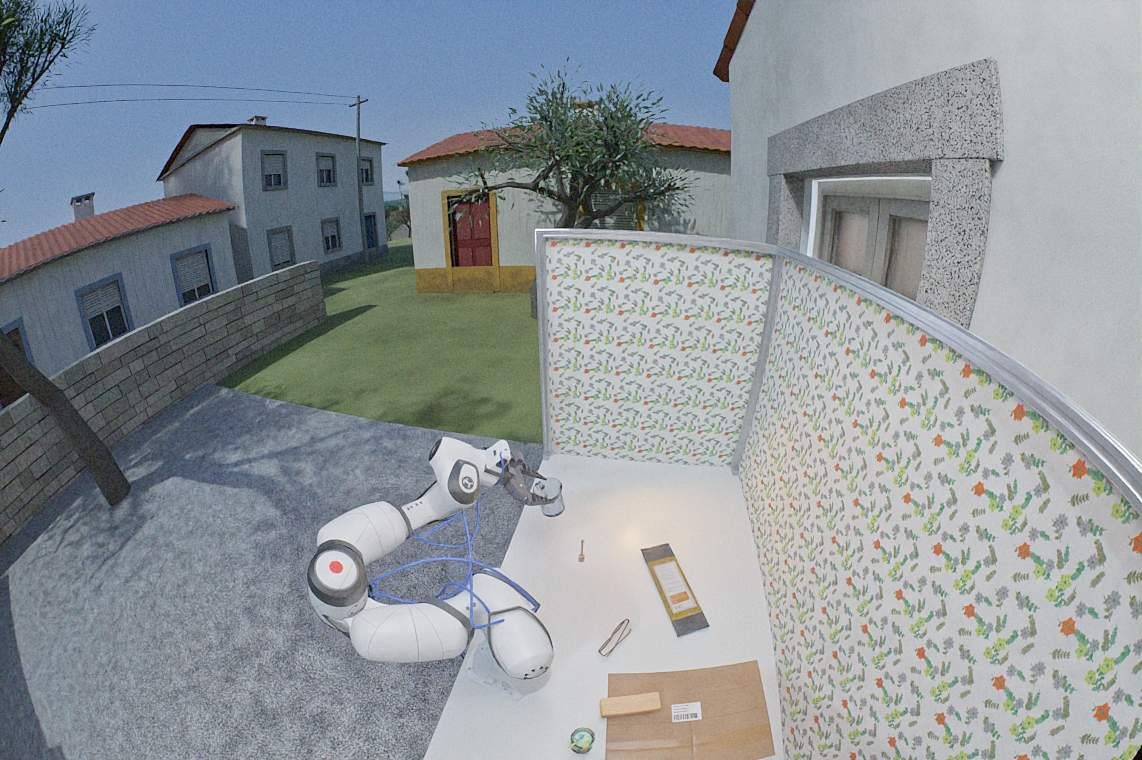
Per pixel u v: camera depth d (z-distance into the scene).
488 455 0.909
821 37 0.675
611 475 1.473
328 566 0.427
